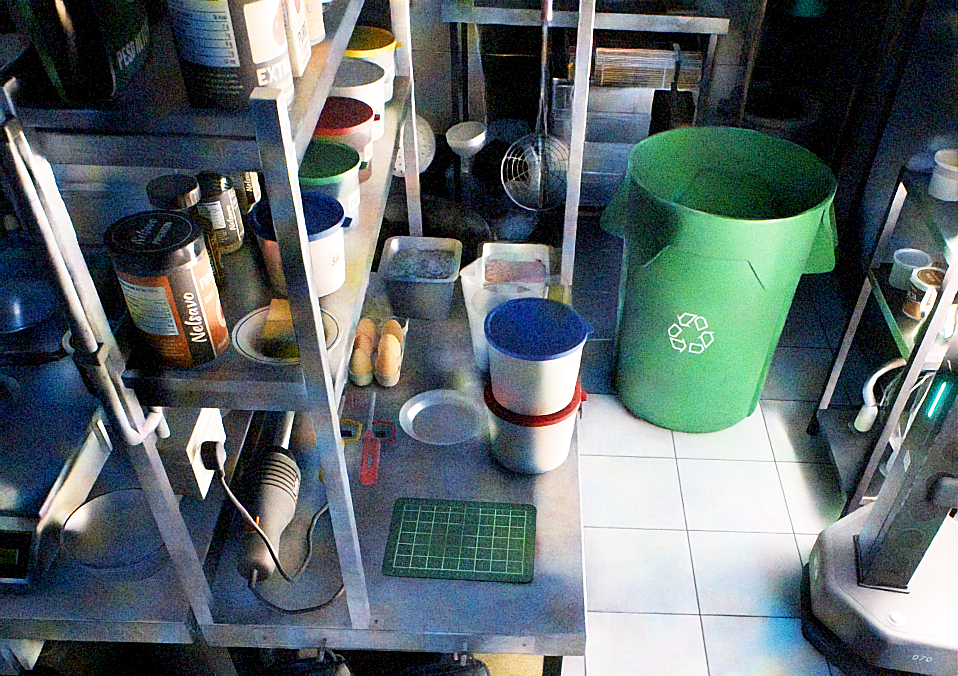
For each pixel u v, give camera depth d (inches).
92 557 51.78
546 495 57.91
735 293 101.25
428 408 63.17
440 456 59.99
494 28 146.79
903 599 87.30
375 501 56.92
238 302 42.93
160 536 53.56
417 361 66.89
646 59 125.64
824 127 142.37
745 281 100.15
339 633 50.25
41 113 28.92
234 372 39.32
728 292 101.11
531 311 54.51
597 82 128.05
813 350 132.27
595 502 109.07
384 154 54.00
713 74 152.02
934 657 84.88
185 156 30.74
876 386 126.92
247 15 28.95
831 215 103.60
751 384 114.54
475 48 149.11
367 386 64.66
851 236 138.32
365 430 61.44
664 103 139.29
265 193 50.19
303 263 32.79
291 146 30.23
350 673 51.49
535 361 51.76
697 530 106.58
